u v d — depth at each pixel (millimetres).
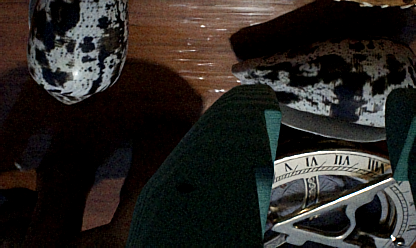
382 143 194
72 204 200
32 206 226
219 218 57
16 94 195
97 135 207
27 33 179
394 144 79
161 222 56
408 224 210
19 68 188
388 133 81
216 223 57
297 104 174
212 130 67
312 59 169
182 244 54
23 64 187
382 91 162
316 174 192
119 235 173
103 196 228
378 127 182
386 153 191
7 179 221
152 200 59
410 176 78
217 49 184
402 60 163
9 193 226
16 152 212
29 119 202
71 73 154
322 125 183
